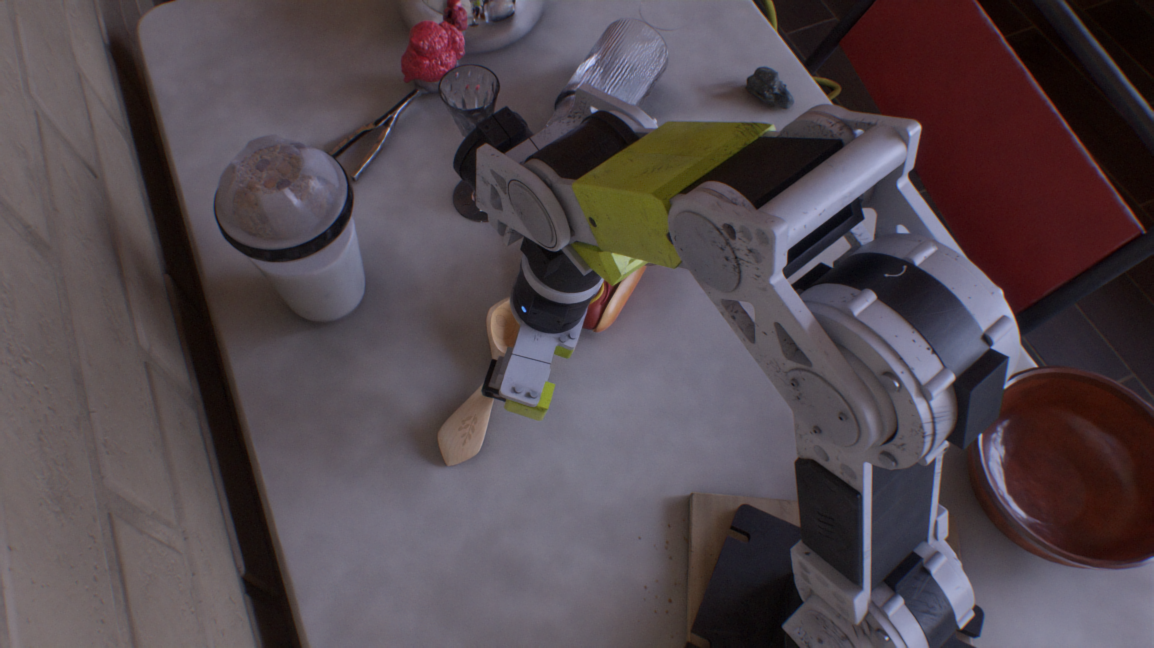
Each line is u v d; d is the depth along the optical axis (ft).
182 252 2.806
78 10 2.650
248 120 2.693
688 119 2.701
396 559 2.037
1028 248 2.751
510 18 2.754
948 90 3.002
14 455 1.171
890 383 0.979
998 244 2.838
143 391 1.829
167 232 2.695
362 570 2.025
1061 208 2.664
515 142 1.755
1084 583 2.016
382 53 2.834
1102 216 2.561
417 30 2.546
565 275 1.733
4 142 1.578
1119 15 6.394
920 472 1.293
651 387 2.255
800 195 0.980
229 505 2.156
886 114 3.221
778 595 1.937
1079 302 5.198
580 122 1.644
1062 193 2.662
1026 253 2.757
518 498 2.110
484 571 2.024
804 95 2.751
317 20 2.907
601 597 1.997
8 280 1.370
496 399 2.237
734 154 1.189
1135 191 5.604
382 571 2.024
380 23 2.901
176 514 1.769
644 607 1.986
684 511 2.095
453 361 2.290
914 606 1.424
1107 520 2.034
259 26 2.892
